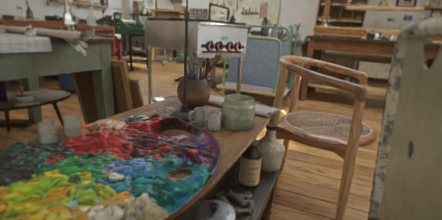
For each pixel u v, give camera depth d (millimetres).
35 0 5889
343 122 1424
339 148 1162
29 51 1369
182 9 7127
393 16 5672
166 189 487
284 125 1335
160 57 7592
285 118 1442
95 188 472
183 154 636
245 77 3803
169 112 1024
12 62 1336
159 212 444
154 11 7358
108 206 409
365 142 1195
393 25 5711
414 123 338
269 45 3618
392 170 432
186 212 749
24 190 450
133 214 420
